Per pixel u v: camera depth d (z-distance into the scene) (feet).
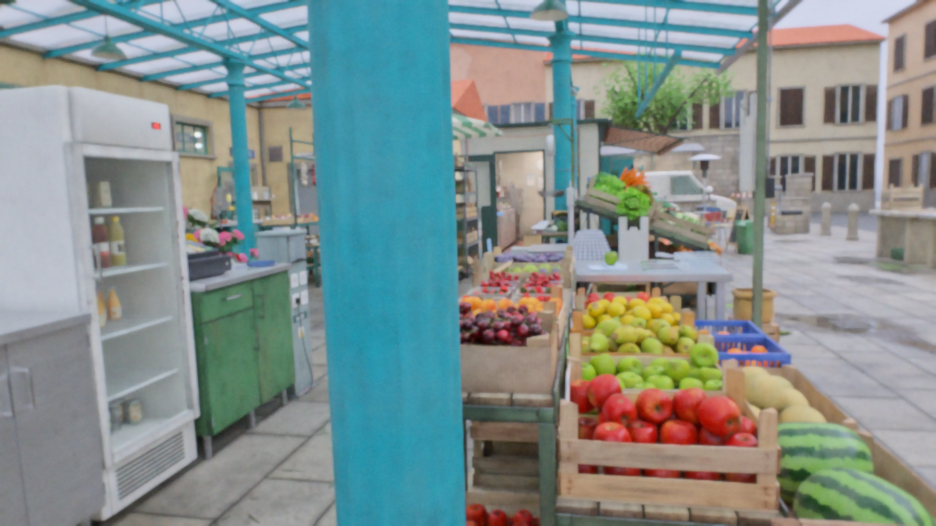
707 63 34.776
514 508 7.070
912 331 16.776
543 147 38.426
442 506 3.145
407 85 2.832
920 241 30.484
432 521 3.086
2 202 7.482
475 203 33.120
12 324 6.546
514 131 38.658
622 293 17.597
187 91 42.608
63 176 7.264
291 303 12.683
